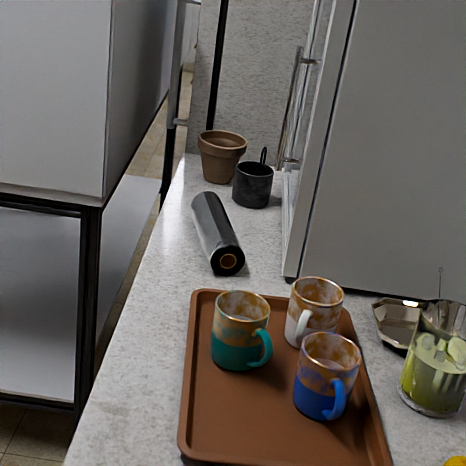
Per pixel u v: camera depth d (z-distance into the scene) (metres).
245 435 0.820
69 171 1.446
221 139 1.542
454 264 1.111
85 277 1.592
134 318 1.012
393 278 1.133
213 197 1.292
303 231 1.110
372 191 1.066
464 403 0.936
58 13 1.300
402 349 1.006
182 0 1.568
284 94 1.611
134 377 0.893
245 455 0.791
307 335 0.871
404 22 0.949
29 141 1.423
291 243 1.121
